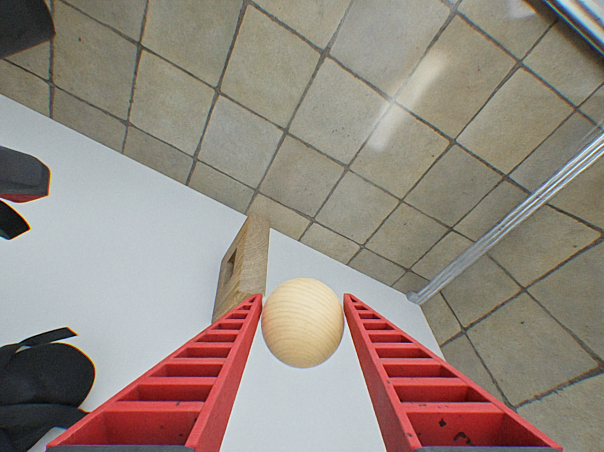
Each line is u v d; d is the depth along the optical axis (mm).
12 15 95
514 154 609
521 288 596
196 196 693
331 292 138
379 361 85
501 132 586
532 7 473
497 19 485
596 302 470
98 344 325
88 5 515
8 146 501
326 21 503
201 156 662
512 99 551
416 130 596
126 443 67
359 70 542
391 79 546
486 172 635
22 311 312
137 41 541
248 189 702
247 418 344
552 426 447
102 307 360
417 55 522
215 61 550
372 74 544
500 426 66
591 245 516
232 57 545
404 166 641
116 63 565
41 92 607
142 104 606
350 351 534
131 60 560
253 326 121
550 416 455
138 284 414
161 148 658
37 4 99
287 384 409
